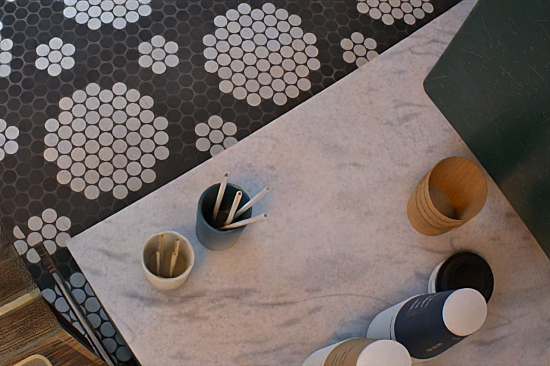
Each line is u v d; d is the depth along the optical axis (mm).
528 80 753
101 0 2198
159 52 2111
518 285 886
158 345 848
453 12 1123
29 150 1938
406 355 626
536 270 897
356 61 2116
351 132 1008
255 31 2158
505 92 803
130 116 2003
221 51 2119
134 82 2058
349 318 869
